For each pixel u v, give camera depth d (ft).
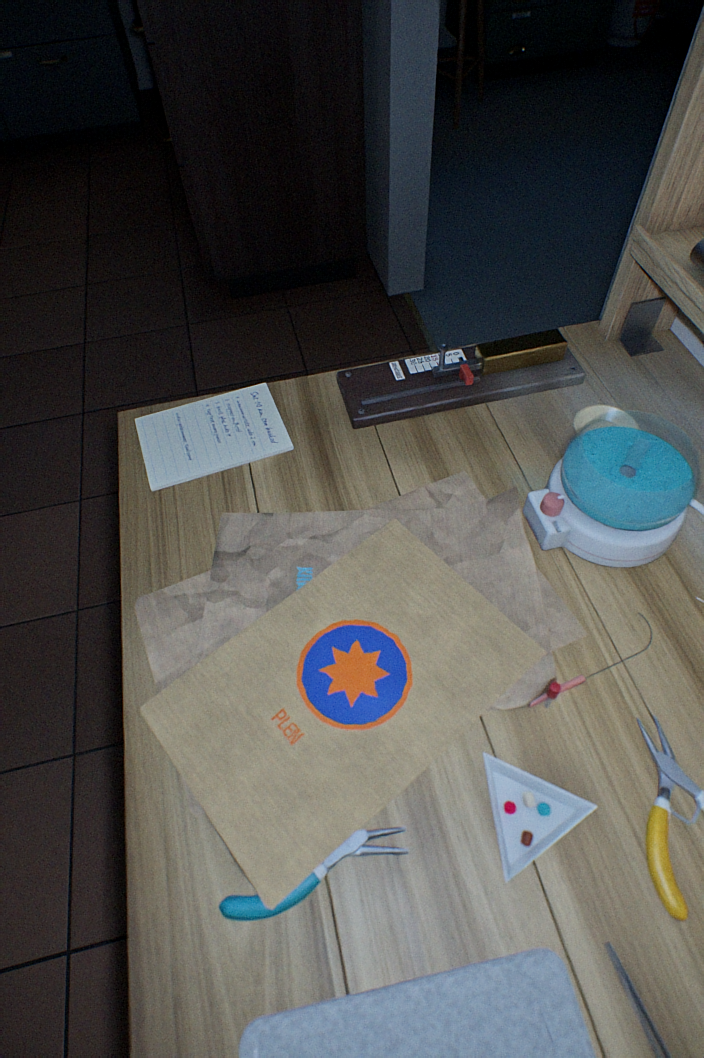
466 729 1.519
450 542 1.843
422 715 1.541
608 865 1.345
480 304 6.590
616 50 10.554
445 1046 1.164
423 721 1.533
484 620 1.686
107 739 4.049
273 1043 1.177
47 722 4.133
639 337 2.348
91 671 4.332
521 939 1.275
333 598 1.743
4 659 4.413
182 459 2.075
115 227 7.831
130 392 6.009
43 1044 3.155
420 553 1.820
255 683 1.606
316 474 2.031
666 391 2.187
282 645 1.666
